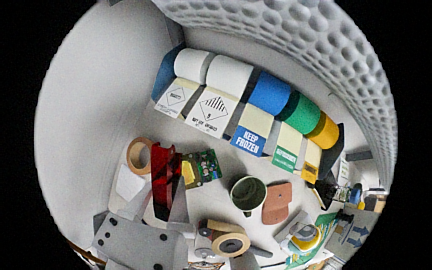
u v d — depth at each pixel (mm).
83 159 147
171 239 51
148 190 120
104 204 239
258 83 200
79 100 100
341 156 297
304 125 207
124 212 73
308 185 255
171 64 237
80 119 119
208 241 234
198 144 302
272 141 236
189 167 237
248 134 236
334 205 242
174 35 209
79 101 101
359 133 170
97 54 88
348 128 210
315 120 187
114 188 258
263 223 238
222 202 267
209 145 302
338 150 173
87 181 162
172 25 172
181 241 58
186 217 92
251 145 231
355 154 228
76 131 114
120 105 241
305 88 242
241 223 251
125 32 112
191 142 303
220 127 238
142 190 117
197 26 57
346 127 216
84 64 71
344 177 241
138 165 263
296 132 242
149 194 118
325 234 196
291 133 241
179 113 254
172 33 202
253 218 255
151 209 253
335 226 203
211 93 257
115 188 258
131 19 94
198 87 264
